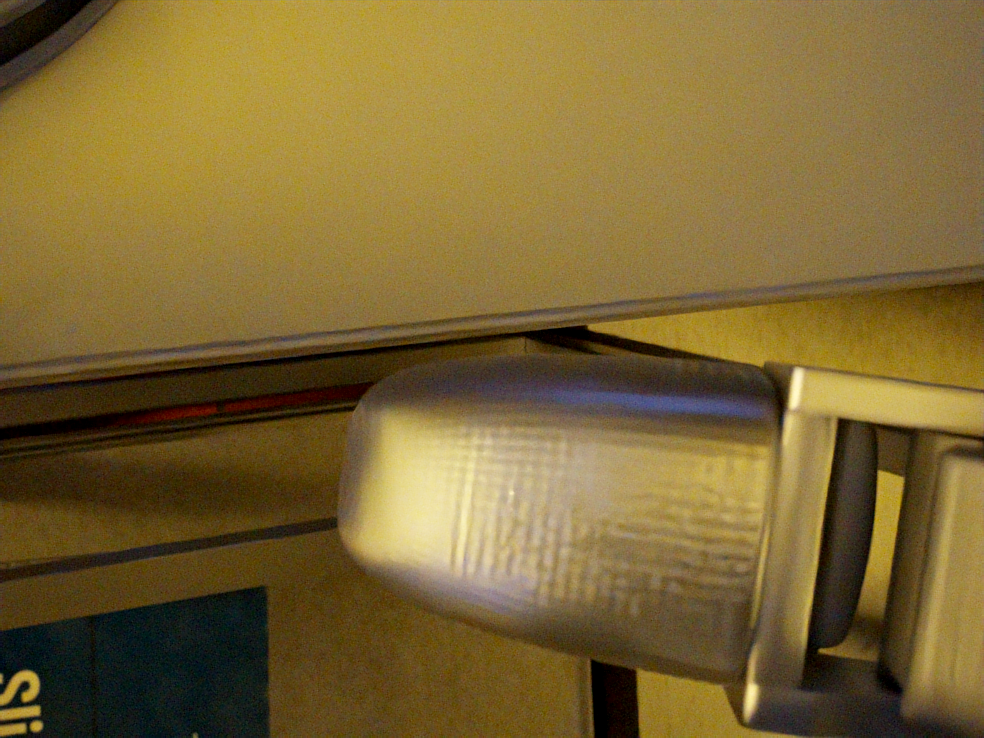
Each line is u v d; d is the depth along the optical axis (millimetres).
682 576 94
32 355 228
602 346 1005
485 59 252
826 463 96
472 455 97
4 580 584
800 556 96
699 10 268
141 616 849
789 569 96
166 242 234
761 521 94
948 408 95
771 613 96
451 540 98
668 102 268
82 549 928
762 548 94
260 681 884
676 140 270
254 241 240
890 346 789
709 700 1037
